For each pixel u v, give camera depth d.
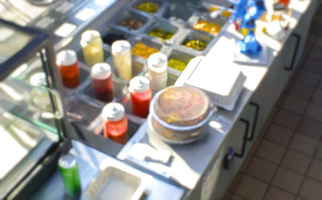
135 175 1.488
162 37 2.250
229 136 1.933
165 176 1.509
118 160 1.598
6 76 1.164
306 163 2.730
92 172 1.542
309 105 3.092
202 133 1.601
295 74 3.326
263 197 2.555
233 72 1.789
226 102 1.700
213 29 2.282
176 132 1.607
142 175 1.485
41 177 1.482
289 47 2.553
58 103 1.352
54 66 1.332
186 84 1.740
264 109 2.537
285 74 2.794
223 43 2.051
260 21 2.181
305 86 3.232
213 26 2.314
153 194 1.479
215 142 1.624
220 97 1.701
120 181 1.513
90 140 1.646
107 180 1.515
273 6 2.086
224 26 2.174
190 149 1.600
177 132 1.618
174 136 1.591
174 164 1.551
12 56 1.198
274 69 2.361
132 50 2.156
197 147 1.607
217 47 2.030
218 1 2.335
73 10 2.237
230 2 2.329
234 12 2.044
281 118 3.001
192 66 1.810
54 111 1.454
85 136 1.659
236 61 1.952
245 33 1.987
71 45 2.091
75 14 2.212
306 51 3.527
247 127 2.003
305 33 2.953
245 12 2.029
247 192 2.577
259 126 2.594
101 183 1.496
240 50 1.974
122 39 2.223
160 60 1.902
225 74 1.779
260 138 2.872
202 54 2.015
